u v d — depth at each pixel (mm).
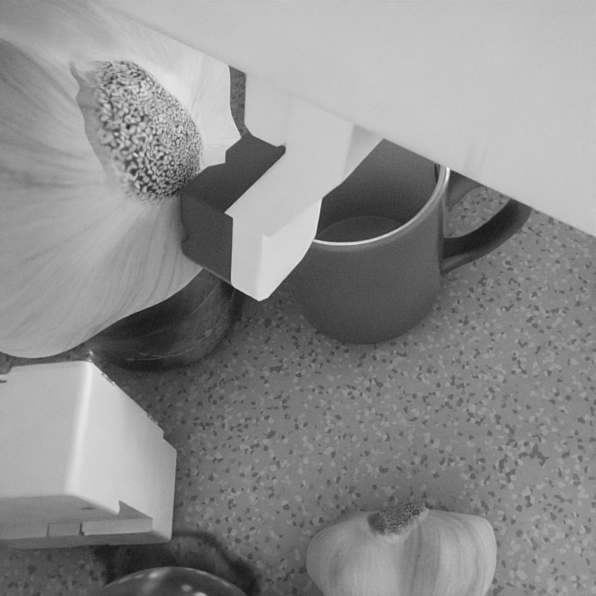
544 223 357
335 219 365
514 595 277
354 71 59
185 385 343
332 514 303
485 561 243
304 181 82
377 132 63
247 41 63
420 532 249
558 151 53
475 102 54
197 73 115
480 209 366
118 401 260
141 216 103
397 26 54
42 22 103
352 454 314
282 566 296
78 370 240
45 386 239
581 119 51
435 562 237
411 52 55
